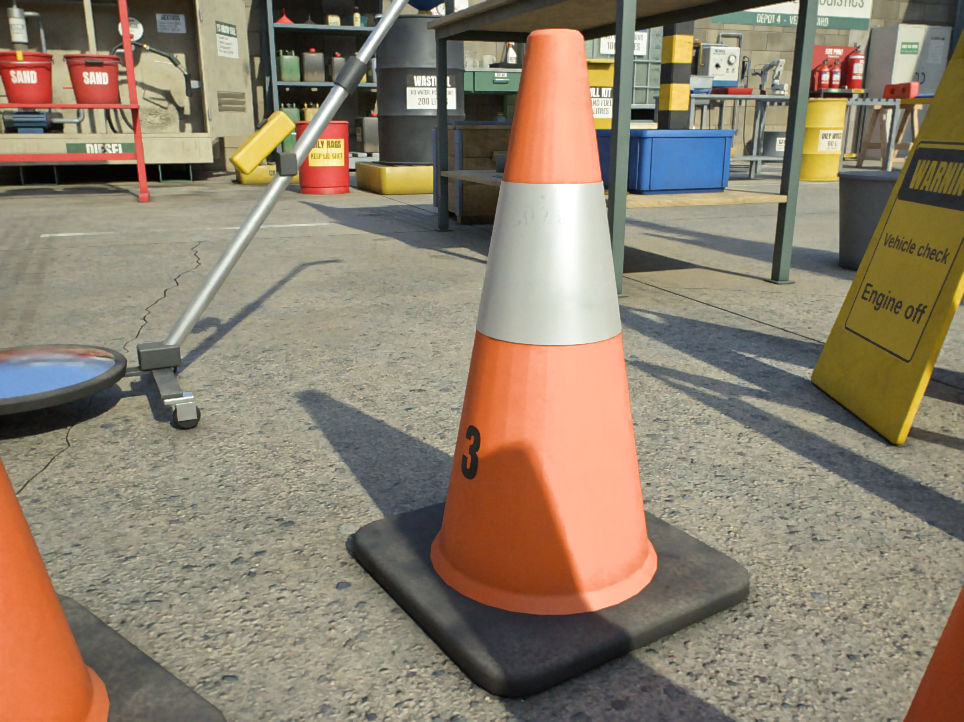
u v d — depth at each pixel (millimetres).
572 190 668
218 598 765
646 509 942
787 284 2256
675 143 2200
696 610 719
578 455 696
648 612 706
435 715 615
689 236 3206
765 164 8766
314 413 1252
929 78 9577
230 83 6221
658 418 1232
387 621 730
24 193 5099
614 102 1972
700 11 2518
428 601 722
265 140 1246
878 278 1267
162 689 609
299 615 739
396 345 1634
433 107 5062
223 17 6064
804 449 1116
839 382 1304
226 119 6185
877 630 718
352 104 7740
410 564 782
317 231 3340
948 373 1456
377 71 5150
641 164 2188
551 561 704
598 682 651
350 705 625
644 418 1232
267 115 7502
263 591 777
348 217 3833
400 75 5013
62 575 804
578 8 2594
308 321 1830
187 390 1358
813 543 867
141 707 591
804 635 711
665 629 701
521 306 684
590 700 631
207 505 951
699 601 724
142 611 745
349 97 7714
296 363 1511
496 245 702
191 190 5339
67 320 1837
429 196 4926
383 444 1132
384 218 3795
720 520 916
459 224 3575
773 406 1285
